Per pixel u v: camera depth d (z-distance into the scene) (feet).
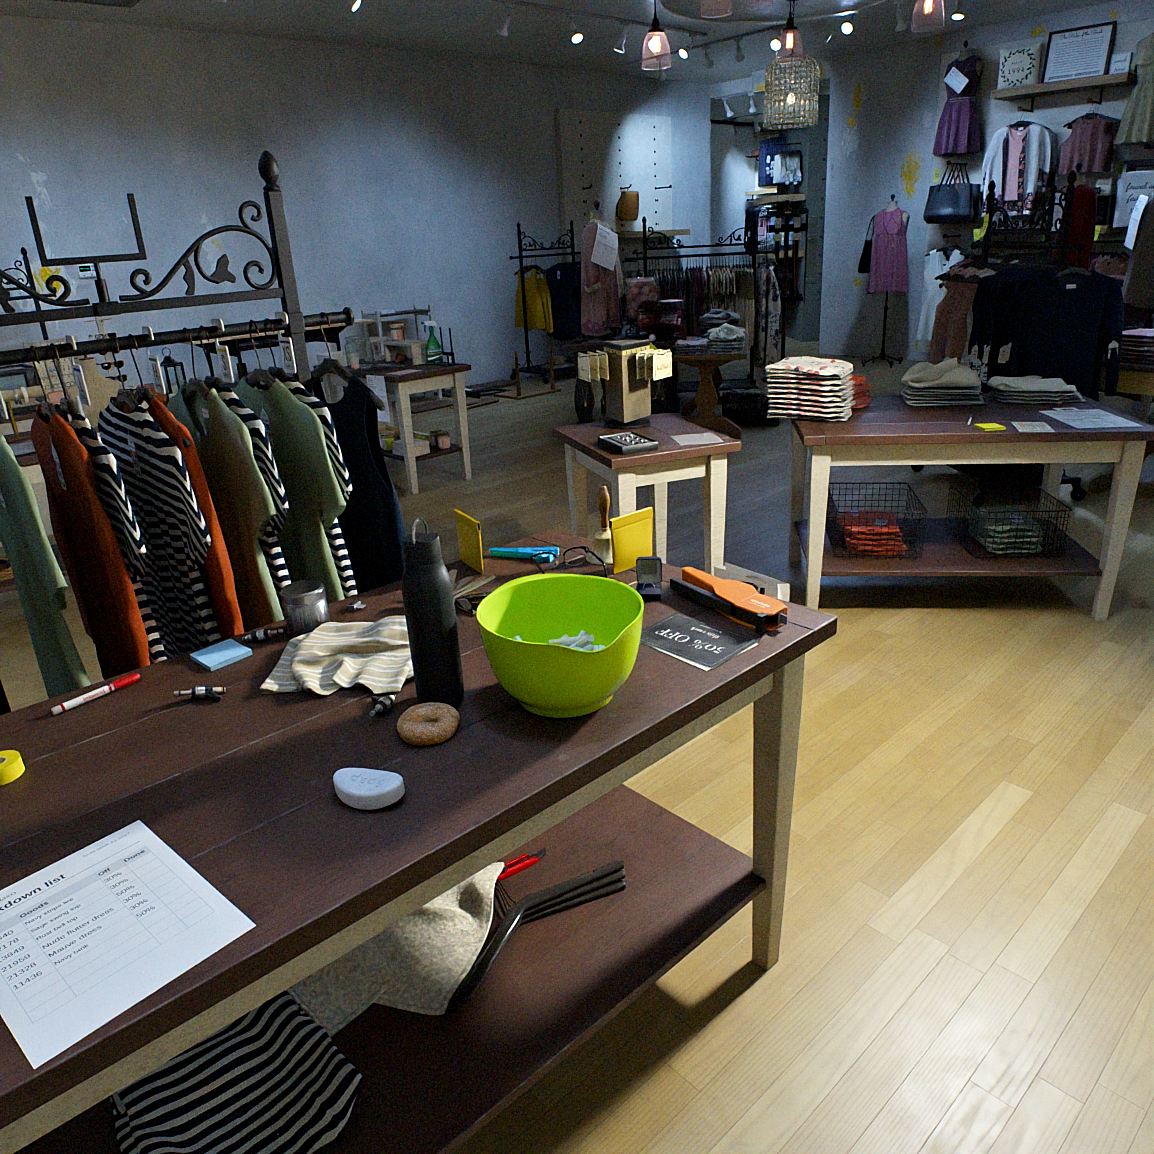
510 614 4.272
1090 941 5.761
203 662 4.620
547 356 32.110
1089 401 10.890
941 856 6.653
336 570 6.006
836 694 9.068
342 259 25.739
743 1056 5.120
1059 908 6.062
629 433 10.075
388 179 26.092
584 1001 4.635
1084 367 13.298
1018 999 5.367
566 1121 4.792
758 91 32.030
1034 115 25.477
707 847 5.761
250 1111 4.062
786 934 6.007
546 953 4.969
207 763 3.735
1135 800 7.129
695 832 5.913
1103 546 10.091
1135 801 7.117
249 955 2.686
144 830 3.305
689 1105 4.842
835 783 7.619
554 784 3.489
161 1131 3.838
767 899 5.482
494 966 4.897
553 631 4.391
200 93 21.947
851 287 31.616
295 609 4.854
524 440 21.475
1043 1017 5.228
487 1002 4.662
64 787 3.609
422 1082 4.219
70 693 4.416
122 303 5.197
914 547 11.203
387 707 4.043
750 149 43.715
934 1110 4.715
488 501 16.566
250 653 4.732
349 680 4.362
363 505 6.424
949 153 27.497
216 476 5.823
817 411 10.514
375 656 4.565
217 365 24.010
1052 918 5.979
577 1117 4.811
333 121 24.496
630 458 9.324
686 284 24.287
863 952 5.812
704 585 5.137
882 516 11.485
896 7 23.198
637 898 5.349
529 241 30.253
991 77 26.032
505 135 28.506
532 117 29.047
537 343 31.634
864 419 10.506
